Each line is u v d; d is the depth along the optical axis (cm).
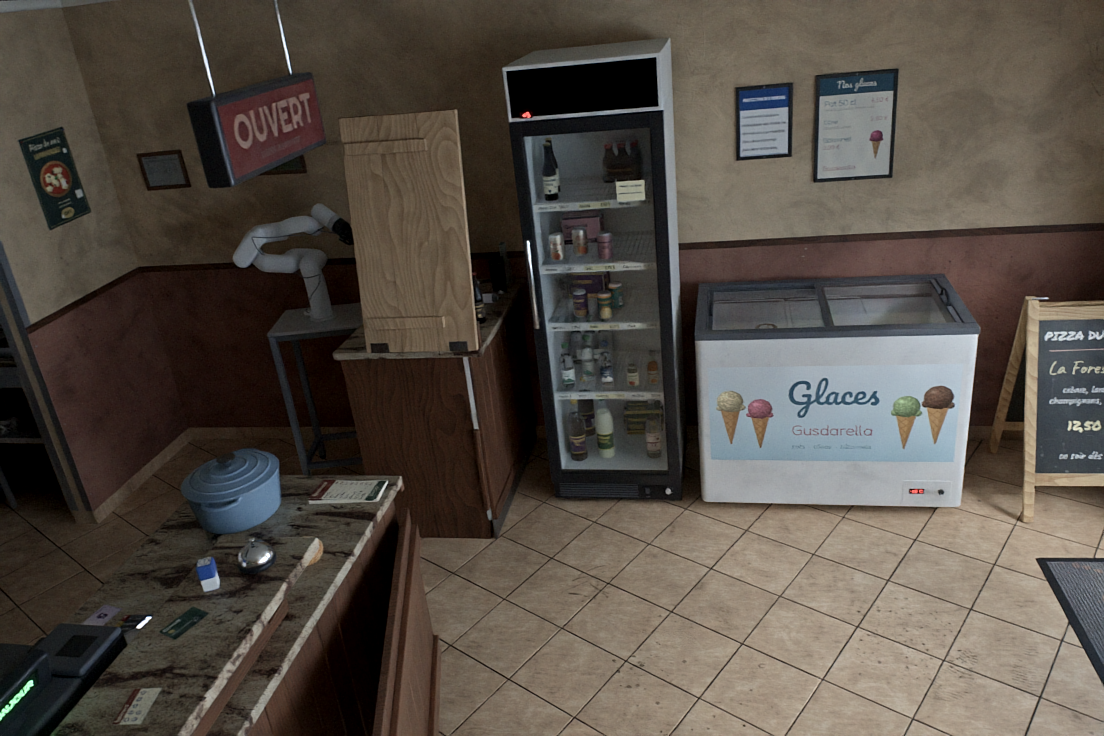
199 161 432.3
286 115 195.2
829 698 285.1
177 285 464.5
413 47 390.0
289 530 241.7
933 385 341.4
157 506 440.7
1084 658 288.7
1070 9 337.9
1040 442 352.3
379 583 255.9
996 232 377.1
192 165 433.9
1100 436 347.4
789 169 382.3
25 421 448.0
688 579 345.9
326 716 222.3
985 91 355.6
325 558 227.9
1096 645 292.5
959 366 336.4
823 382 349.2
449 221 332.3
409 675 221.4
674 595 338.1
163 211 447.7
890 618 315.5
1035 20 341.7
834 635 310.6
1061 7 338.2
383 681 201.8
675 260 378.7
